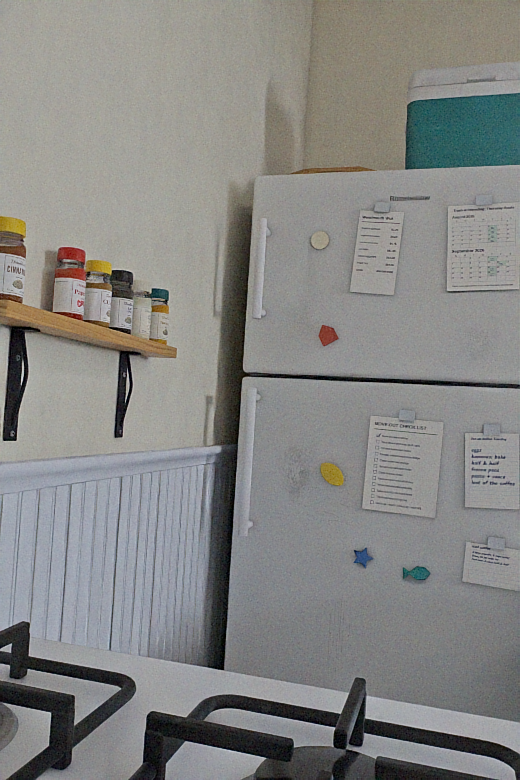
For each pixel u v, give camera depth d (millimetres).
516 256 1459
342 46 2390
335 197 1582
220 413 1692
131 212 1188
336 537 1542
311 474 1565
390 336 1531
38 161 924
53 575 1000
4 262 806
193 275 1477
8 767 399
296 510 1571
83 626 1091
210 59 1509
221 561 1743
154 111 1255
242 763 420
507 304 1464
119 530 1193
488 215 1480
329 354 1568
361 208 1564
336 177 1584
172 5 1306
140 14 1183
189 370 1482
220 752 432
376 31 2359
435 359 1501
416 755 444
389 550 1508
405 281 1528
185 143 1399
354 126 2364
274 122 2027
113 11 1095
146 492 1291
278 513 1583
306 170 1740
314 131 2403
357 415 1543
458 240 1495
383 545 1512
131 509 1234
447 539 1475
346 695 534
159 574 1368
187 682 540
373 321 1543
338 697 529
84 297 961
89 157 1047
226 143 1635
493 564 1441
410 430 1504
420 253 1521
